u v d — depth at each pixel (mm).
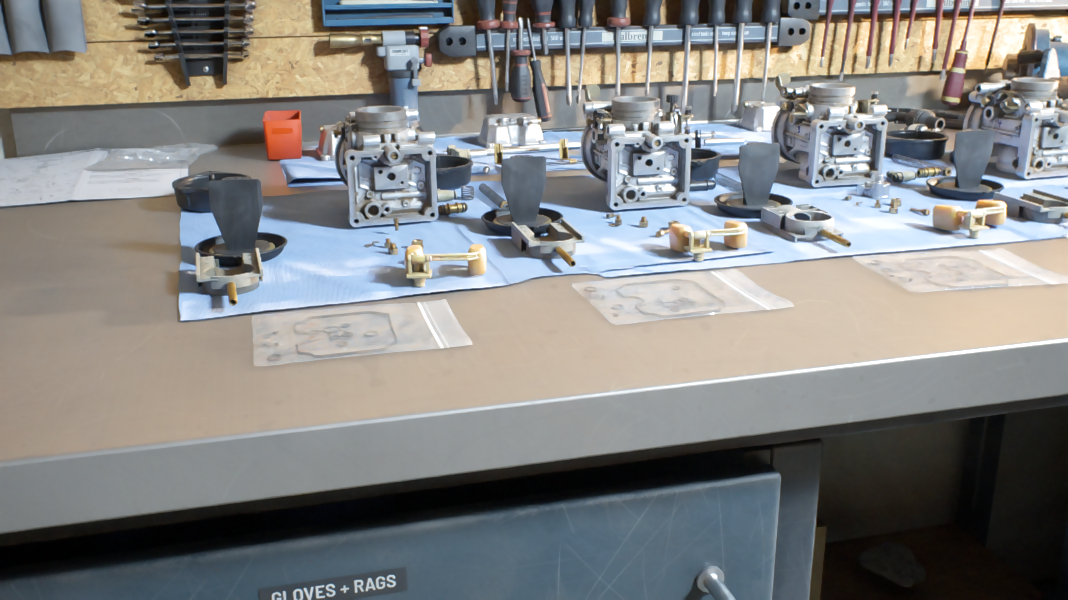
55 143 1258
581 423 575
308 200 1019
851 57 1476
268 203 1008
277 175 1137
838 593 1605
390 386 583
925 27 1491
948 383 632
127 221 946
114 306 718
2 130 1257
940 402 635
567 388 578
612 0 1334
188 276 780
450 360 619
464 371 603
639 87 1426
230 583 589
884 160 1191
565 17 1319
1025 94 1085
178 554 580
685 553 664
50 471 507
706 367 606
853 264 801
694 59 1417
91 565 571
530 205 898
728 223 839
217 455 526
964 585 1623
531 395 569
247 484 535
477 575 629
